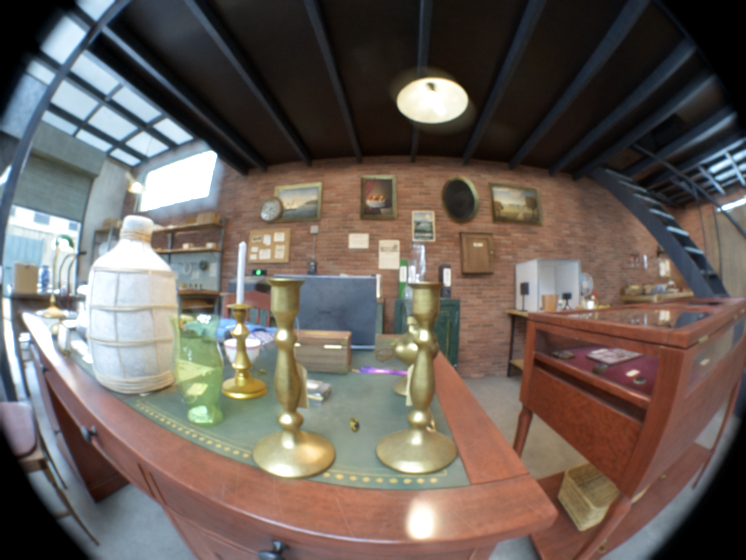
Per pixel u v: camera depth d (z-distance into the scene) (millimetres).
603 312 552
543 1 496
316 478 191
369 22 986
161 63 898
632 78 684
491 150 2411
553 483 528
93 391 197
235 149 2413
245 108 1741
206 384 385
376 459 232
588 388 365
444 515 136
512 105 1604
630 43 414
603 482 394
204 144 2037
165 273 347
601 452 246
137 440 157
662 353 174
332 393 430
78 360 259
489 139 2204
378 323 2174
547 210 2537
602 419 280
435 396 415
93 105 1334
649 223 1308
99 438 183
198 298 2476
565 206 2511
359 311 761
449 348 2057
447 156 2684
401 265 2361
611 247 2392
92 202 2473
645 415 181
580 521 270
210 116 1665
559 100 1332
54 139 1057
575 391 395
